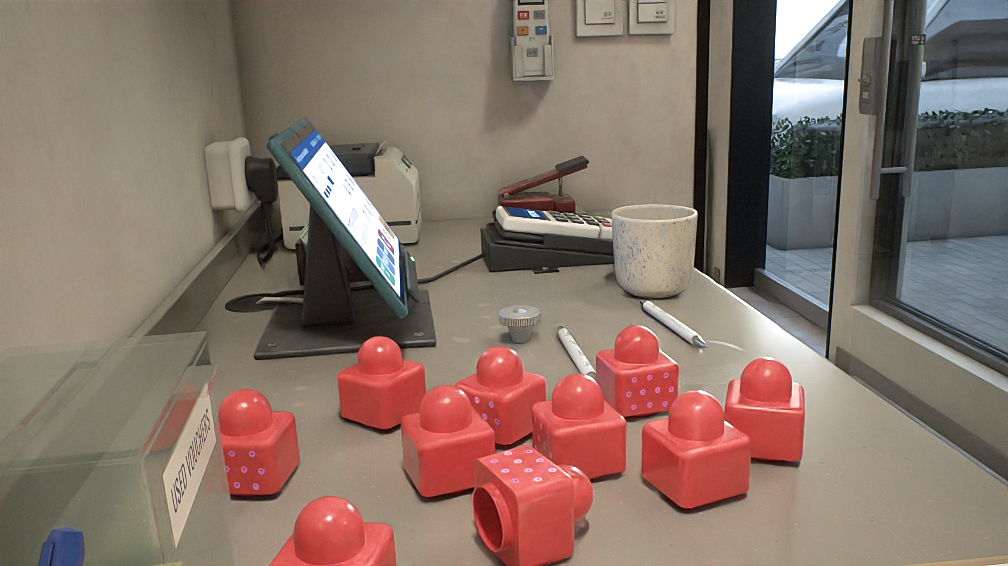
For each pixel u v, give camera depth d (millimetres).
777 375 499
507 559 413
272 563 359
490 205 1313
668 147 1325
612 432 484
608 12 1244
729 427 470
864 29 2736
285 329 776
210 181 968
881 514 446
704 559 414
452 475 475
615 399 567
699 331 747
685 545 426
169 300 748
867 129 2792
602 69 1279
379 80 1241
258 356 716
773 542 425
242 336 783
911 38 2265
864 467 496
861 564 403
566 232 983
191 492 329
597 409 489
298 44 1212
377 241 763
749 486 481
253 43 1204
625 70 1284
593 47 1268
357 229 706
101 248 610
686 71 1296
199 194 923
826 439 533
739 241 4061
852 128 2858
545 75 1241
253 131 1237
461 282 940
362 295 878
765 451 500
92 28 621
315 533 354
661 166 1332
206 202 954
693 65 1295
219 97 1063
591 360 687
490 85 1263
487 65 1255
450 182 1295
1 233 457
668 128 1317
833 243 3037
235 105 1167
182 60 886
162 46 811
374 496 487
